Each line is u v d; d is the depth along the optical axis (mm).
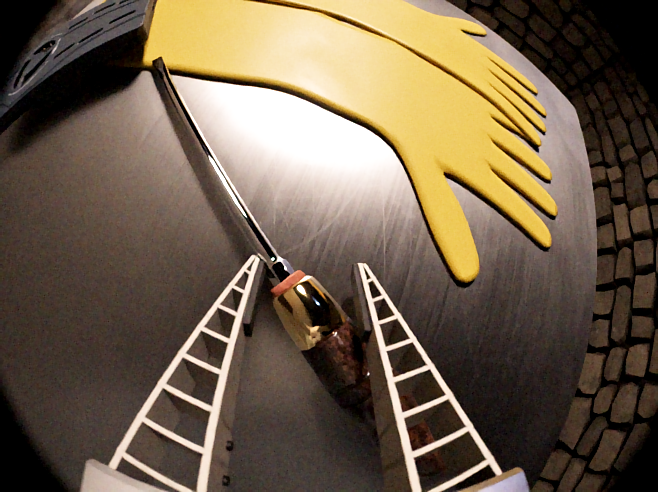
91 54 73
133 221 93
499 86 168
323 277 109
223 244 102
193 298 95
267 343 99
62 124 86
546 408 128
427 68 147
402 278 117
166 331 89
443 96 144
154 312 89
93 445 63
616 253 990
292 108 120
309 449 93
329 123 123
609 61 970
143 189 96
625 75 812
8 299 60
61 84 74
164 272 93
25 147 74
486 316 125
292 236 109
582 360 147
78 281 80
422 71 145
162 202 98
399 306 114
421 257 121
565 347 141
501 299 130
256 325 99
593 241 175
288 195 112
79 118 90
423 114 136
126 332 84
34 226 74
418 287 118
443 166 132
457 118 143
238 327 63
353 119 126
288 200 111
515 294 133
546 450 123
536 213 151
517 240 141
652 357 489
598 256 1137
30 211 74
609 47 803
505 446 115
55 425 56
